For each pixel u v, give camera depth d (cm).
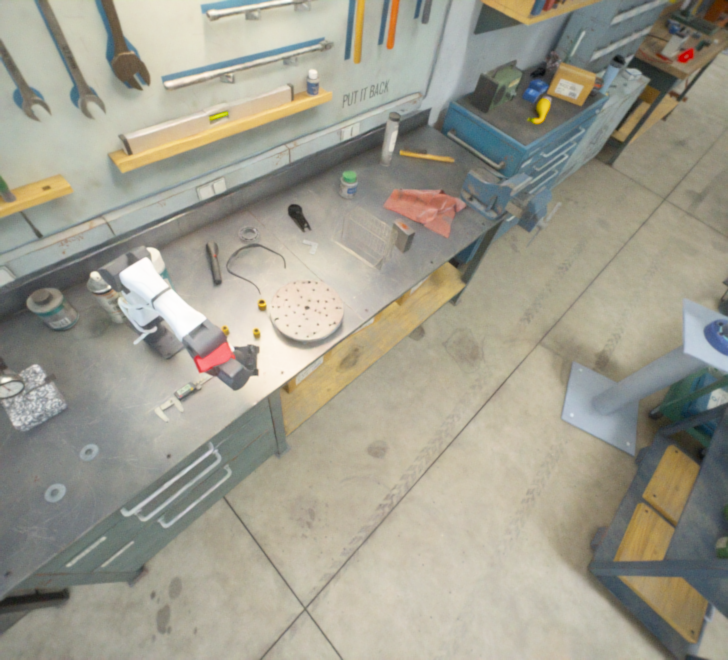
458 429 212.8
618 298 287.8
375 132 181.8
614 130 385.1
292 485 184.8
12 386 91.3
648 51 325.4
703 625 171.2
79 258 123.4
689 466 207.9
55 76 87.6
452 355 238.4
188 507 132.7
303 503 181.3
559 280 288.8
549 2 171.0
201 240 141.9
